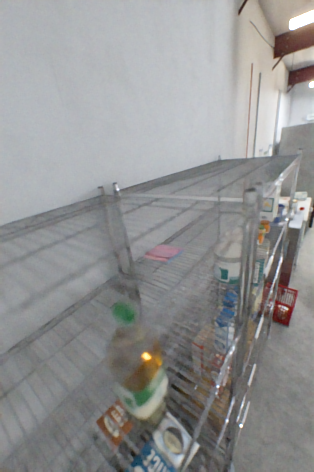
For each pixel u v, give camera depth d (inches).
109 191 33.99
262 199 19.78
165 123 42.64
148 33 34.79
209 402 17.12
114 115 32.17
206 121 56.92
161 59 38.41
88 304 8.20
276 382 66.53
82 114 27.97
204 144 58.31
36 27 22.08
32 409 29.57
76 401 5.19
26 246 25.18
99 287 9.18
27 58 21.94
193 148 53.71
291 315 87.64
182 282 8.83
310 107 165.64
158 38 36.86
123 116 33.61
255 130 97.51
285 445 52.55
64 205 28.18
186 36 43.26
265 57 91.70
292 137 139.15
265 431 55.65
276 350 76.52
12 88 21.37
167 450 24.56
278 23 87.18
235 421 38.97
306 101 165.66
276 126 139.05
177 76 43.15
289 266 93.26
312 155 136.42
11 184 22.81
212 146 62.79
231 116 71.00
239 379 32.66
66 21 24.33
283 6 76.62
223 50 57.87
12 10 20.24
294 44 96.51
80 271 11.06
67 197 28.33
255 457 51.27
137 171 38.46
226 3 54.69
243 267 20.65
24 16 21.08
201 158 58.31
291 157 47.40
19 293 25.46
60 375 32.48
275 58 104.11
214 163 56.31
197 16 45.18
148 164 40.60
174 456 23.91
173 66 41.54
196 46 46.85
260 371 70.35
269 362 72.77
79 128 27.98
